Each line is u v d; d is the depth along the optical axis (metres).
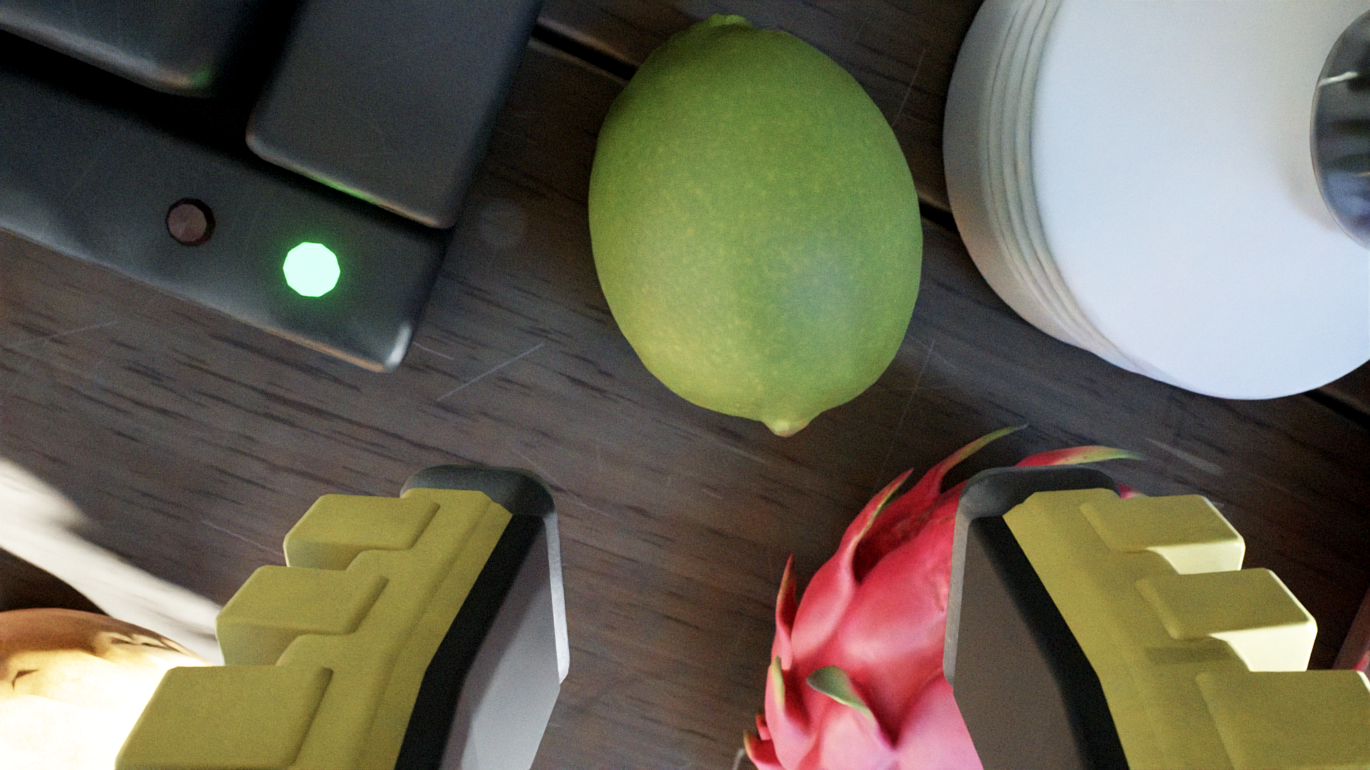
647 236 0.179
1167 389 0.261
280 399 0.225
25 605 0.224
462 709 0.074
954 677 0.098
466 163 0.175
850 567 0.204
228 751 0.066
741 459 0.245
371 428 0.230
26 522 0.221
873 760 0.185
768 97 0.175
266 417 0.226
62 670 0.195
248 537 0.229
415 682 0.074
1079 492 0.092
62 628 0.203
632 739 0.253
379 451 0.231
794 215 0.172
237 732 0.067
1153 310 0.195
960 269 0.246
